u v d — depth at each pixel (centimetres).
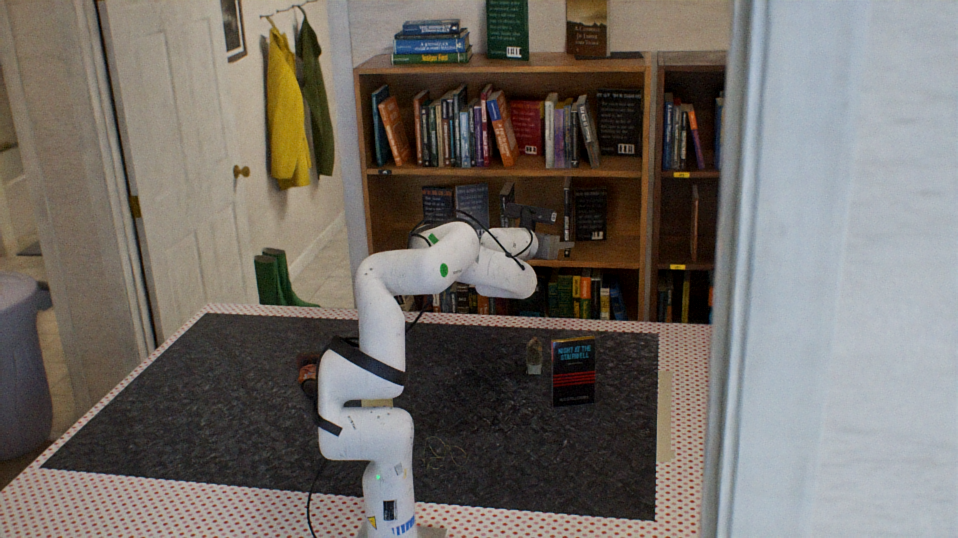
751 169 68.7
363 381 166.0
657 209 279.1
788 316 71.2
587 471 204.4
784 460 75.8
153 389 247.0
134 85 347.4
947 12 62.5
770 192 68.2
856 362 72.8
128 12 341.4
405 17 298.7
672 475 201.8
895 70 64.4
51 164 340.2
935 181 66.7
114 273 351.6
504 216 291.1
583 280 294.0
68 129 333.8
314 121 564.5
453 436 220.0
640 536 183.0
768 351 72.6
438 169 286.3
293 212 555.2
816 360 71.9
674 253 293.0
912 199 67.5
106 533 189.9
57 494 203.4
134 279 358.4
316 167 574.6
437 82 302.5
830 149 66.0
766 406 74.4
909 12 62.9
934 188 66.9
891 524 77.6
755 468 76.6
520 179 309.9
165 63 369.7
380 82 303.1
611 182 305.0
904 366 72.3
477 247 179.8
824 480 77.1
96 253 351.0
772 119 66.3
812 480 75.7
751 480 77.1
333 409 167.0
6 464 377.5
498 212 315.4
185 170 389.2
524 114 293.6
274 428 226.3
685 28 285.4
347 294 530.9
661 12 284.9
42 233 350.6
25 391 375.5
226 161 425.3
